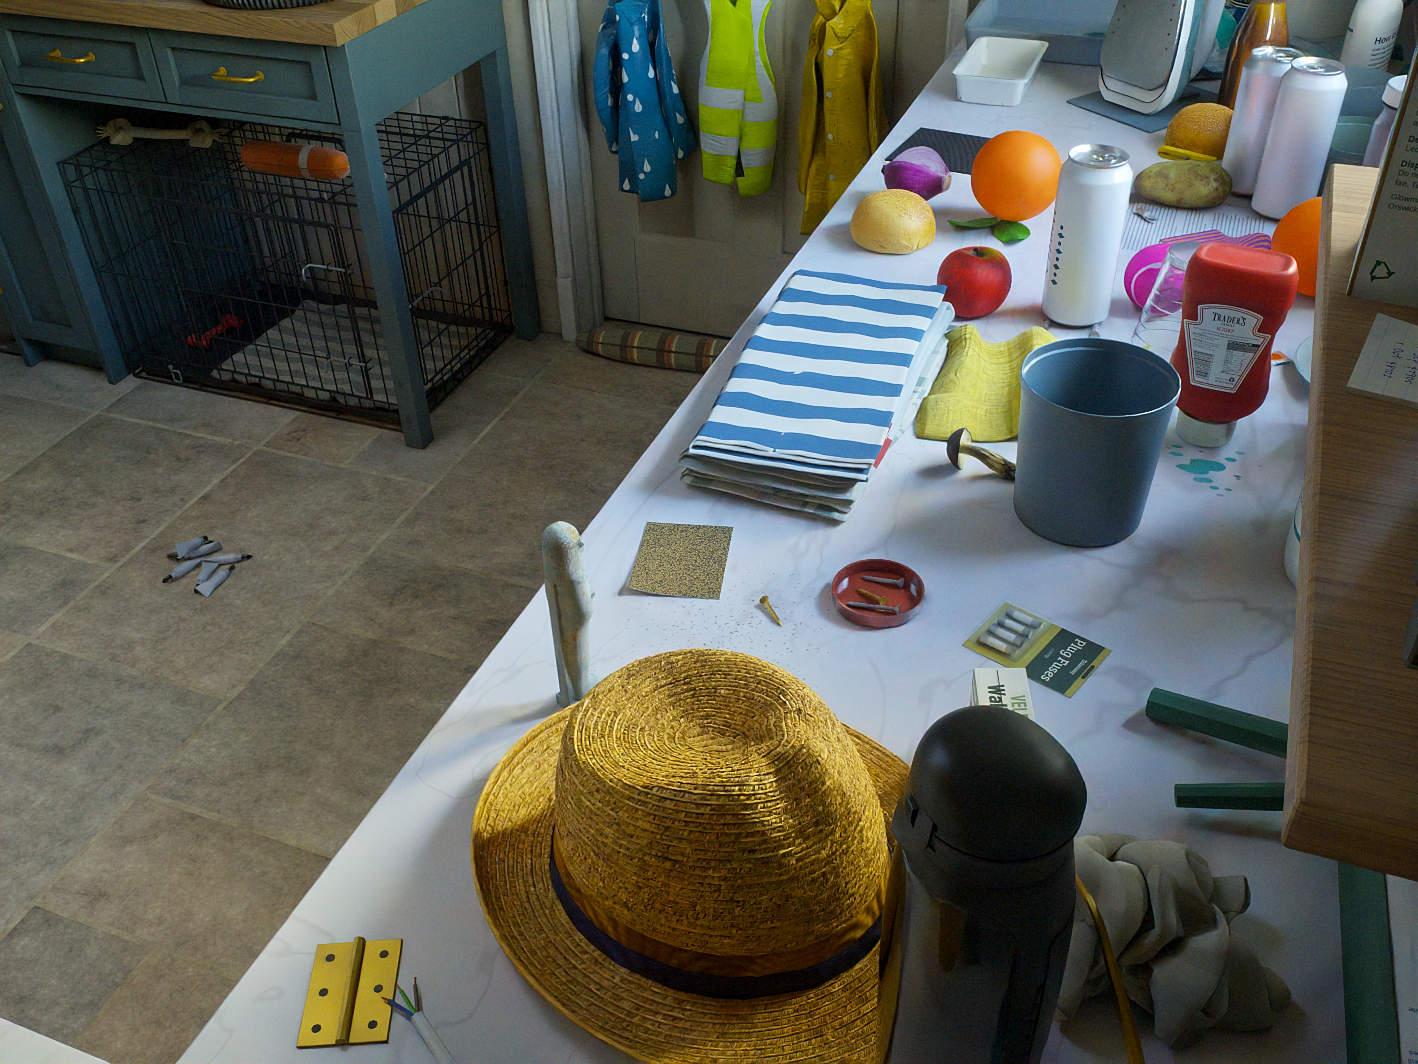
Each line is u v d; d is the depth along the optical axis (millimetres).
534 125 2909
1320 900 749
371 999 714
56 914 1887
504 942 714
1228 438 1115
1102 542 1009
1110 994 700
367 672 2274
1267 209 1464
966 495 1073
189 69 2483
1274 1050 676
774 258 2993
